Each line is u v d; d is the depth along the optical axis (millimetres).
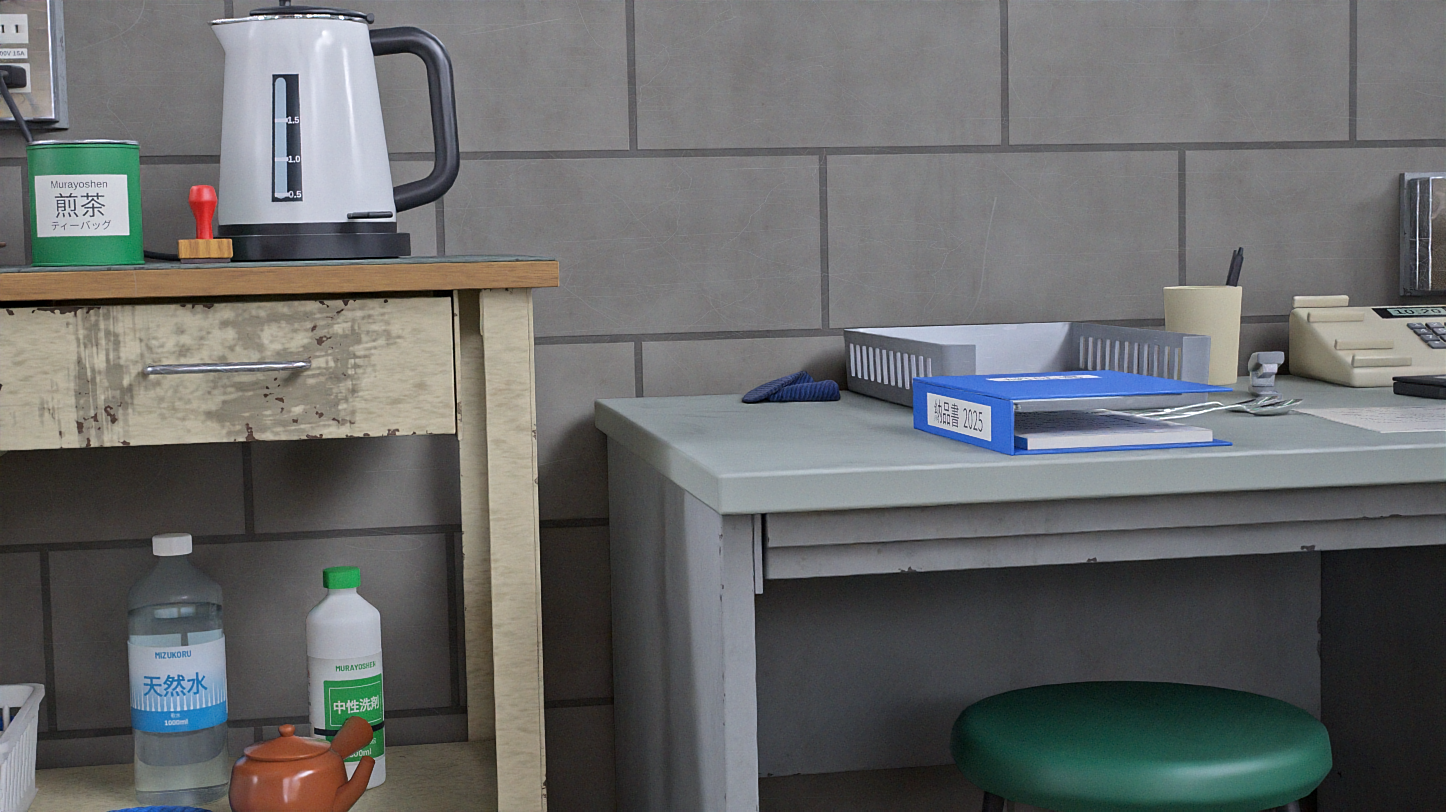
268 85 1837
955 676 2252
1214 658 2308
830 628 2222
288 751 1787
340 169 1847
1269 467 1554
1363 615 2232
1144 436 1585
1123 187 2299
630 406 2078
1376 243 2361
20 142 2077
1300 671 2329
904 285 2260
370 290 1669
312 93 1838
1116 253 2303
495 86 2161
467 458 2135
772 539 1535
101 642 2131
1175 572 2291
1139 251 2308
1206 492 1548
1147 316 2316
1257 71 2317
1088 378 1721
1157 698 1875
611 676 2234
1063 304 2296
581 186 2186
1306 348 2254
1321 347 2204
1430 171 2366
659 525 1826
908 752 2249
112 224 1764
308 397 1687
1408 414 1808
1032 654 2267
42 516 2110
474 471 2138
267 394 1681
